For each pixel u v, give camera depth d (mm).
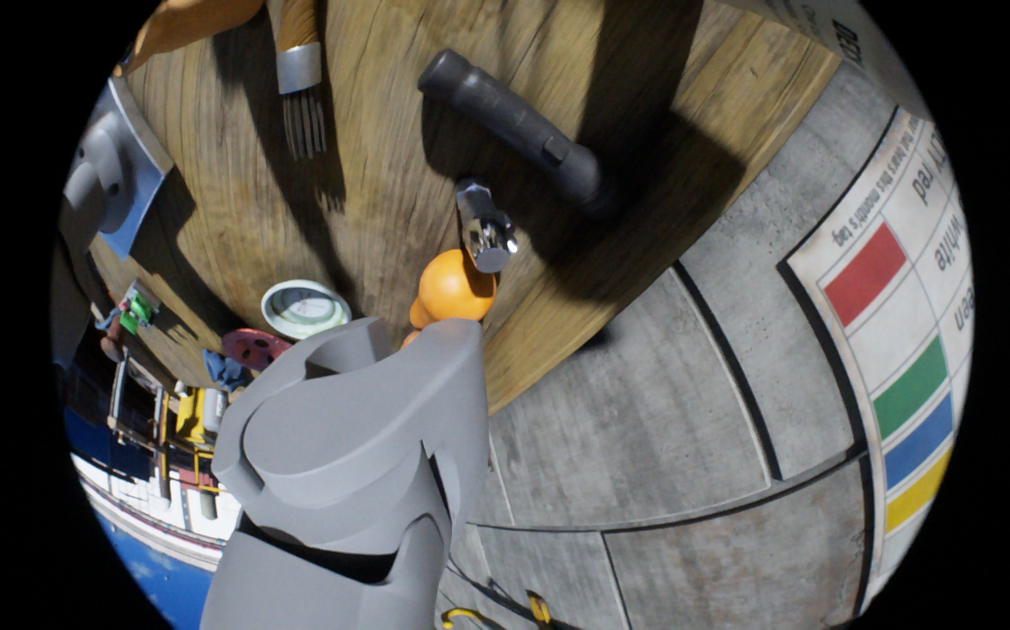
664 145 186
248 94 87
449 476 100
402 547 51
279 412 62
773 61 85
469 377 104
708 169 156
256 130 109
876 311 75
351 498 54
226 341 225
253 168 128
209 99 70
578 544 301
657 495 224
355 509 51
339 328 126
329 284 244
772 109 102
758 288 168
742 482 155
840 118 74
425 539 60
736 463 164
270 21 57
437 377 84
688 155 168
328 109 123
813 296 124
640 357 267
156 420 1023
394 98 134
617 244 232
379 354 147
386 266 250
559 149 160
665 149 185
